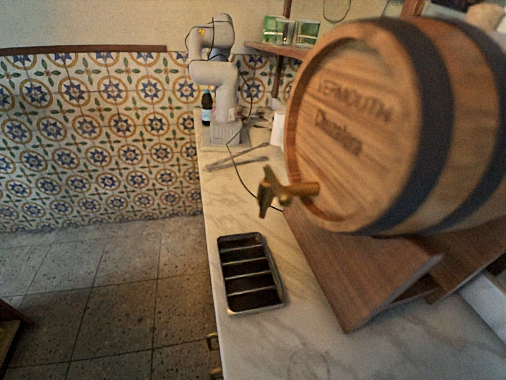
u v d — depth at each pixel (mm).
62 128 1141
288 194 223
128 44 972
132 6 891
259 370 287
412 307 371
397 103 171
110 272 1311
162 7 920
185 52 1058
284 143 363
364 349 314
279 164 764
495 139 147
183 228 1656
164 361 967
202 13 969
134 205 1595
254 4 989
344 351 311
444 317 356
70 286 1211
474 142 146
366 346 317
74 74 999
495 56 144
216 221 517
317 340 323
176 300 1209
